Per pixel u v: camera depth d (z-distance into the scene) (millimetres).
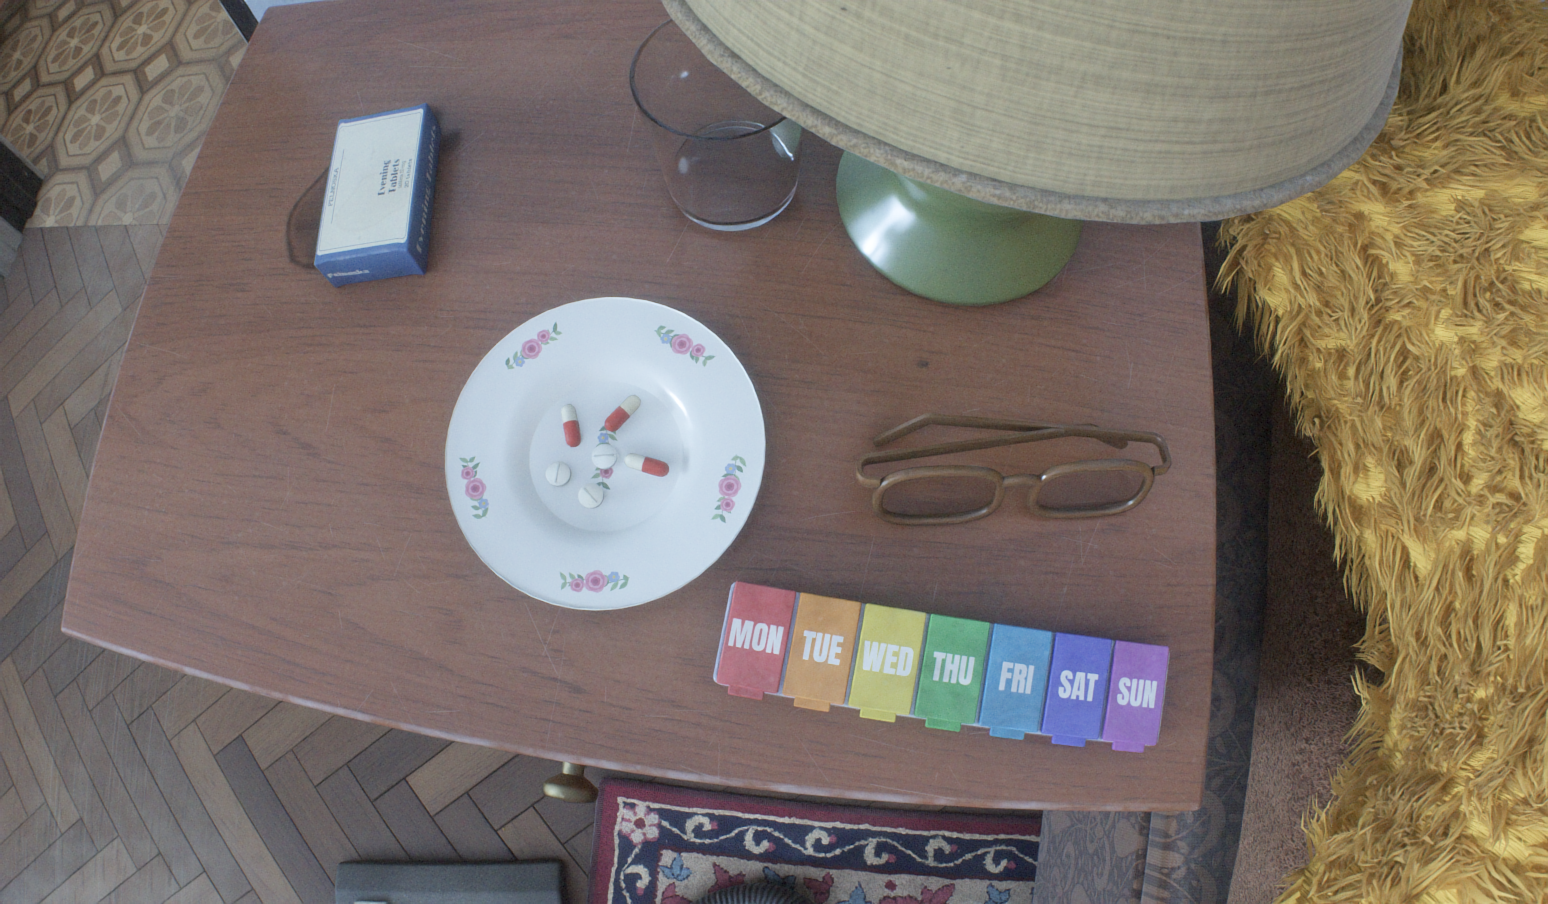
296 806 910
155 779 912
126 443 427
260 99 494
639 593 385
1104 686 363
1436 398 349
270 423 429
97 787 904
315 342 442
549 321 423
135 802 901
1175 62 186
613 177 467
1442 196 362
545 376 418
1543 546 277
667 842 901
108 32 1291
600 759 381
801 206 460
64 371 1080
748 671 368
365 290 450
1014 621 398
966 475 378
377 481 419
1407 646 358
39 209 1172
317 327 445
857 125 229
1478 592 313
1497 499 299
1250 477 604
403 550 409
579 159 471
